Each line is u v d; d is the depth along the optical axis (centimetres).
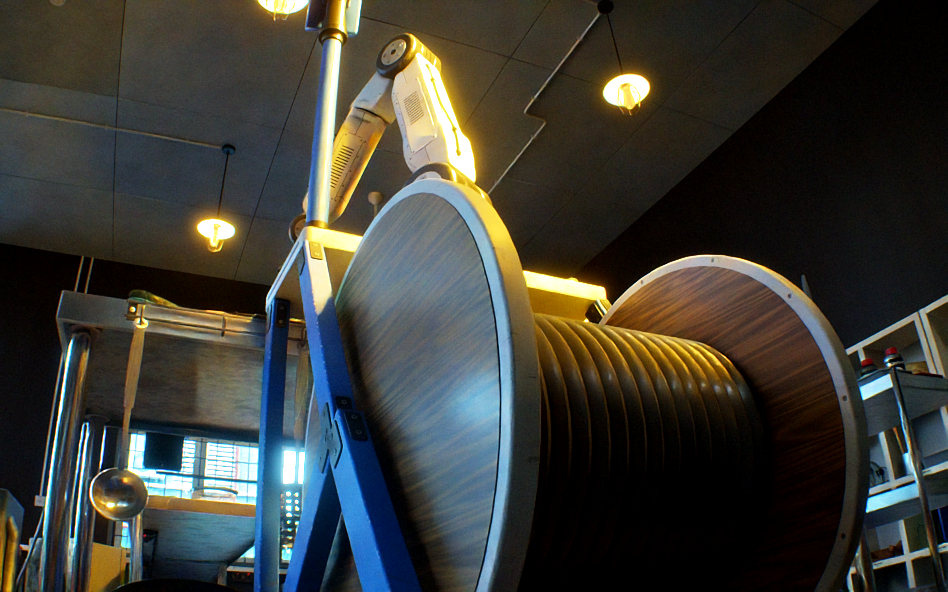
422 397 63.9
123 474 97.7
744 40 452.2
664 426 71.7
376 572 55.1
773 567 72.6
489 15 430.0
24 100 455.6
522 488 48.8
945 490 171.5
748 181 519.2
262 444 103.1
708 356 83.8
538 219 639.5
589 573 68.0
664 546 71.1
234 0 403.7
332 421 72.4
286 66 457.3
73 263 641.3
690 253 571.2
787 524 72.4
